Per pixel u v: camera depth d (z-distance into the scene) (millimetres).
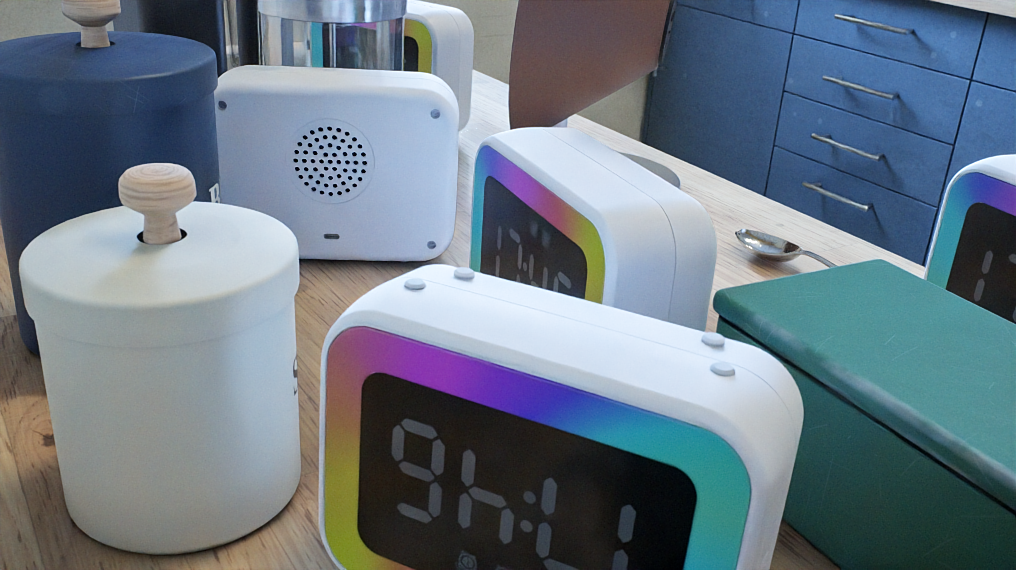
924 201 2170
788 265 590
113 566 320
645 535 256
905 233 2228
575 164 404
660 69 2803
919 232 2195
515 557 278
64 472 326
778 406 252
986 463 278
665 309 371
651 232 360
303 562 328
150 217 311
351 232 540
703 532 248
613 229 357
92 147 386
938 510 296
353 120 513
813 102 2384
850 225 2357
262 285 302
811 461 342
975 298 466
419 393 275
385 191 531
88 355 292
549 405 257
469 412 269
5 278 509
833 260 602
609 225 358
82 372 296
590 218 364
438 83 529
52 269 297
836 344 338
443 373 269
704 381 249
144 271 296
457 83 751
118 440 304
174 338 289
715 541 247
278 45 612
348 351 282
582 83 629
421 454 282
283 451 340
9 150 391
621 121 2922
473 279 301
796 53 2401
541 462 264
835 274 395
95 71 381
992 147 2008
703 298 378
